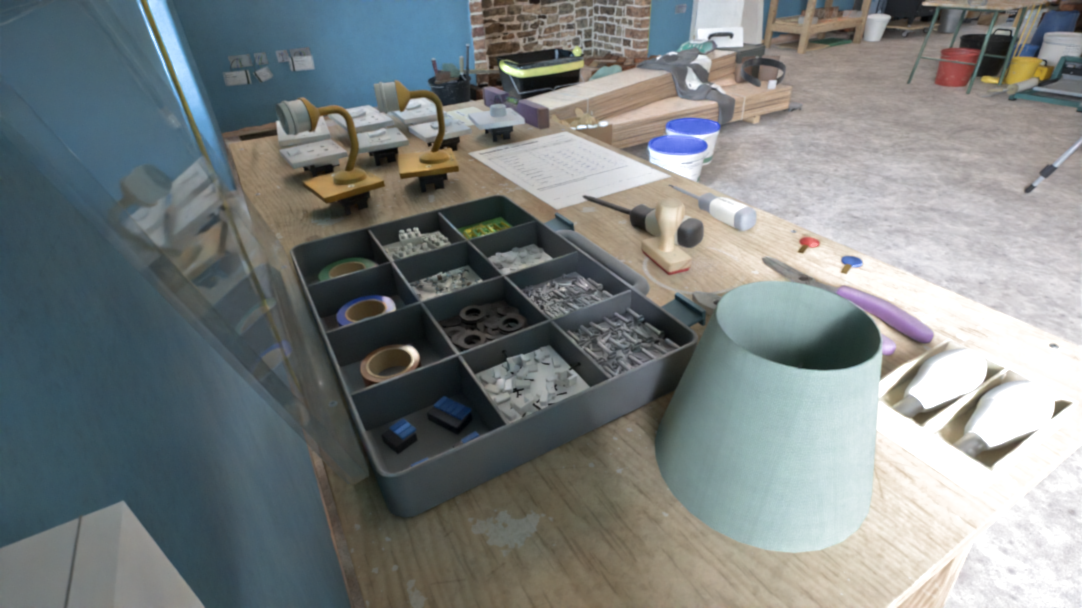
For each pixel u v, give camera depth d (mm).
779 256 616
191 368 434
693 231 619
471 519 350
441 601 307
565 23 5665
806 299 354
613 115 3265
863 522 338
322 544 932
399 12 4136
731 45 4218
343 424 425
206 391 458
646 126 3259
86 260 285
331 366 485
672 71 3528
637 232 680
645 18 5209
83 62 436
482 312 492
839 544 326
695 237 623
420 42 4313
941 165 2956
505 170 880
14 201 226
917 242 2254
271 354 1291
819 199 2649
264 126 4040
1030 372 443
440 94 4075
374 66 4226
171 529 270
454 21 4367
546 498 361
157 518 258
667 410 389
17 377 182
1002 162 2958
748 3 5724
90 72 449
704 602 301
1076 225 2324
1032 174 2803
